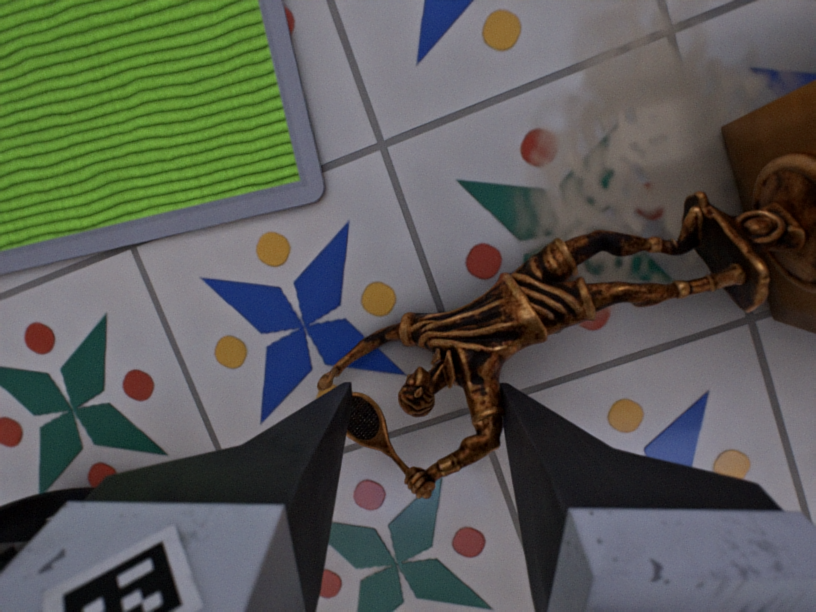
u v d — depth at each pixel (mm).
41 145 147
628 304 144
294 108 140
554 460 83
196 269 152
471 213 143
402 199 144
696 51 133
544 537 81
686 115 134
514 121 139
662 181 137
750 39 132
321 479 93
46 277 156
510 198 142
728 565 58
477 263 145
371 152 143
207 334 154
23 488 167
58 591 56
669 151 136
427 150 142
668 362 145
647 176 138
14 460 166
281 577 67
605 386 148
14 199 150
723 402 146
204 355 156
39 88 144
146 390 158
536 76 137
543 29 135
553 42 135
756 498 72
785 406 145
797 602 59
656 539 62
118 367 158
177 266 152
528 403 112
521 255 144
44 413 162
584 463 82
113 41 141
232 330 154
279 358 153
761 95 133
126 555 61
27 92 145
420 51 138
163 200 146
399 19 137
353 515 160
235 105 141
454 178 142
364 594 163
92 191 148
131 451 162
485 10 135
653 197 138
